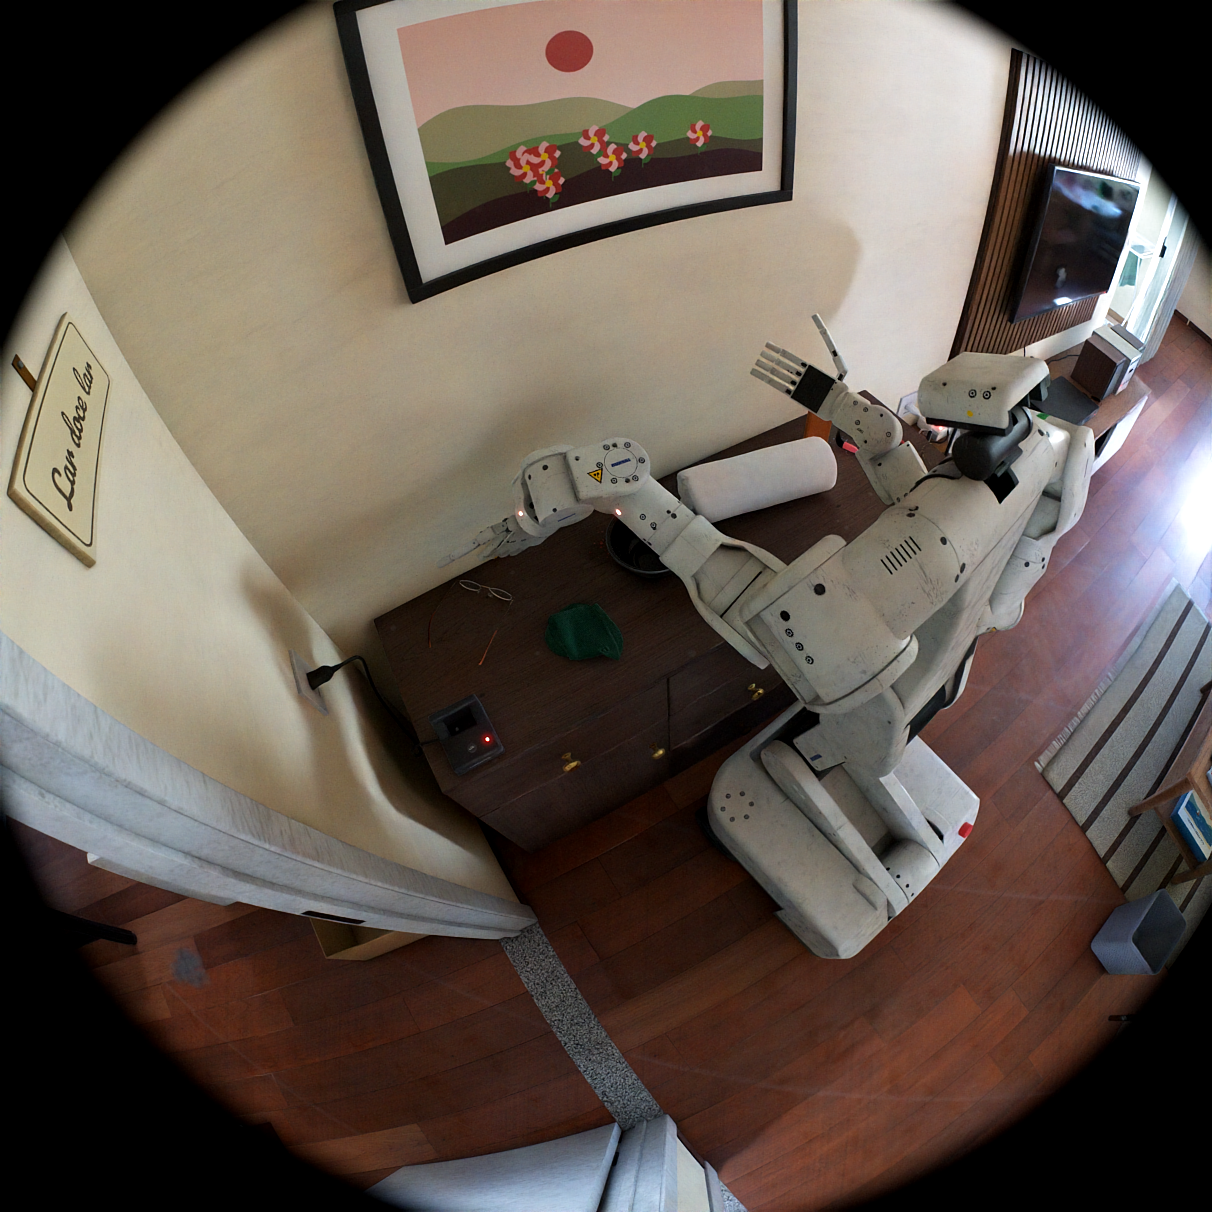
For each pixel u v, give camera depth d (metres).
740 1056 1.211
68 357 0.346
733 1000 1.314
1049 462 0.549
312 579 0.971
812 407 1.012
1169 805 1.268
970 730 1.691
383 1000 1.326
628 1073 1.202
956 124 0.850
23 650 0.220
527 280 0.786
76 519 0.328
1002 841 1.467
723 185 0.789
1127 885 1.266
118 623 0.370
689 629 1.073
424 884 0.817
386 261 0.651
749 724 1.590
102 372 0.423
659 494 0.814
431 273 0.689
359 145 0.507
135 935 1.335
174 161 0.378
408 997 1.337
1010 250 1.238
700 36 0.555
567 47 0.510
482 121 0.552
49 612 0.270
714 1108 1.118
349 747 0.881
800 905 1.143
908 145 0.863
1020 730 1.664
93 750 0.261
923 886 1.147
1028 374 0.425
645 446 1.189
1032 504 0.556
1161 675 1.672
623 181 0.715
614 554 1.081
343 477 0.864
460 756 0.932
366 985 1.351
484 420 0.940
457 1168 0.923
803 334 1.167
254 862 0.452
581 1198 0.625
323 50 0.379
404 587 1.117
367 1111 1.089
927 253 1.144
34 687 0.220
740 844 1.243
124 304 0.461
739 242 0.908
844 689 0.491
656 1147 0.878
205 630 0.551
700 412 1.196
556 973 1.389
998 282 1.326
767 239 0.929
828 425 1.258
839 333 1.220
